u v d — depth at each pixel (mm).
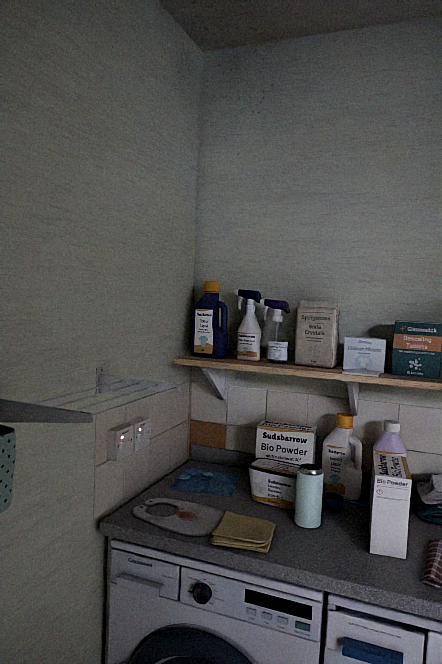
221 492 1642
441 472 1641
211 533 1359
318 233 1744
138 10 1447
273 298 1817
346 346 1608
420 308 1637
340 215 1713
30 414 1003
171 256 1741
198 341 1771
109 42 1330
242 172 1832
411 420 1666
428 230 1615
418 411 1656
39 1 1089
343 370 1593
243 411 1884
